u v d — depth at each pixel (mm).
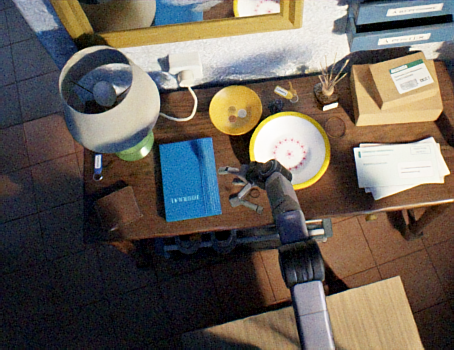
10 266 2455
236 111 1862
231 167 1786
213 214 1719
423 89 1717
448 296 2317
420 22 1650
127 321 2335
